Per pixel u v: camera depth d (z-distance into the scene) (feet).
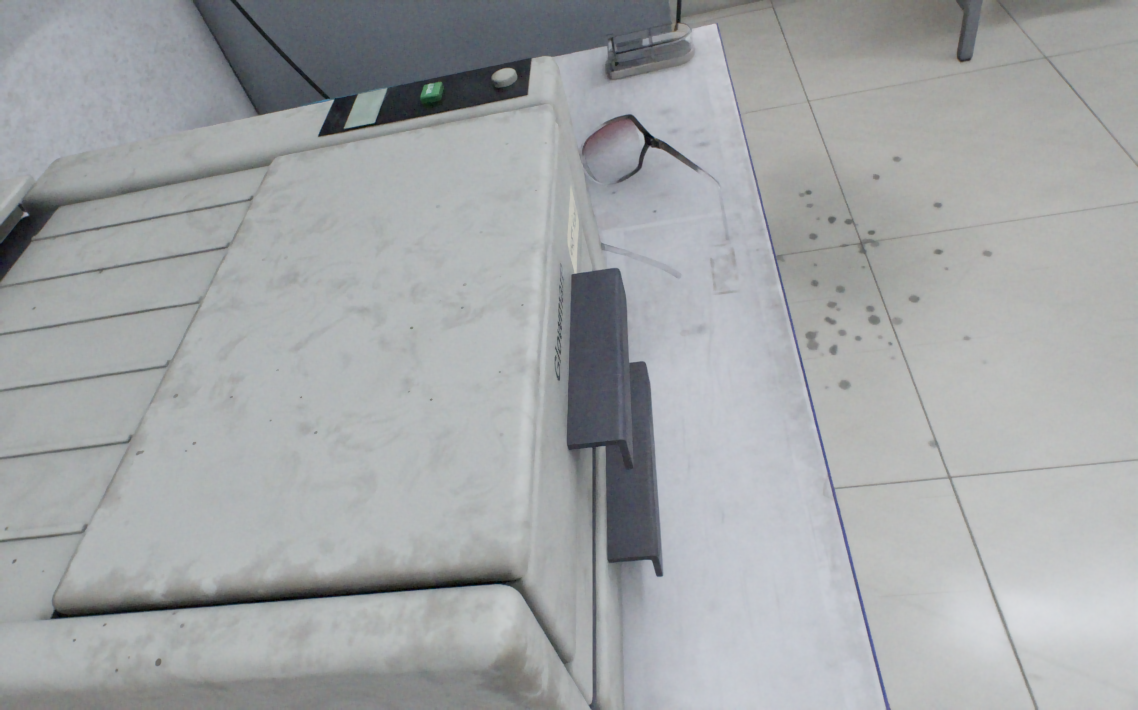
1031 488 3.929
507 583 0.781
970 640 3.515
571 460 1.076
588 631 1.070
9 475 1.038
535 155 1.238
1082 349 4.417
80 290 1.321
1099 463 3.945
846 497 4.125
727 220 2.051
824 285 5.203
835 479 4.210
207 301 1.168
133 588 0.832
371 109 1.466
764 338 1.744
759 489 1.489
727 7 8.244
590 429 1.064
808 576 1.352
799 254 5.459
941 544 3.841
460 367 0.947
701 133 2.355
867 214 5.582
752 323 1.783
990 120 5.990
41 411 1.117
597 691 1.083
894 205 5.583
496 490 0.810
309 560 0.804
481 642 0.700
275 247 1.227
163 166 1.513
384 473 0.860
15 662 0.796
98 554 0.875
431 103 1.431
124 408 1.079
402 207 1.222
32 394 1.150
